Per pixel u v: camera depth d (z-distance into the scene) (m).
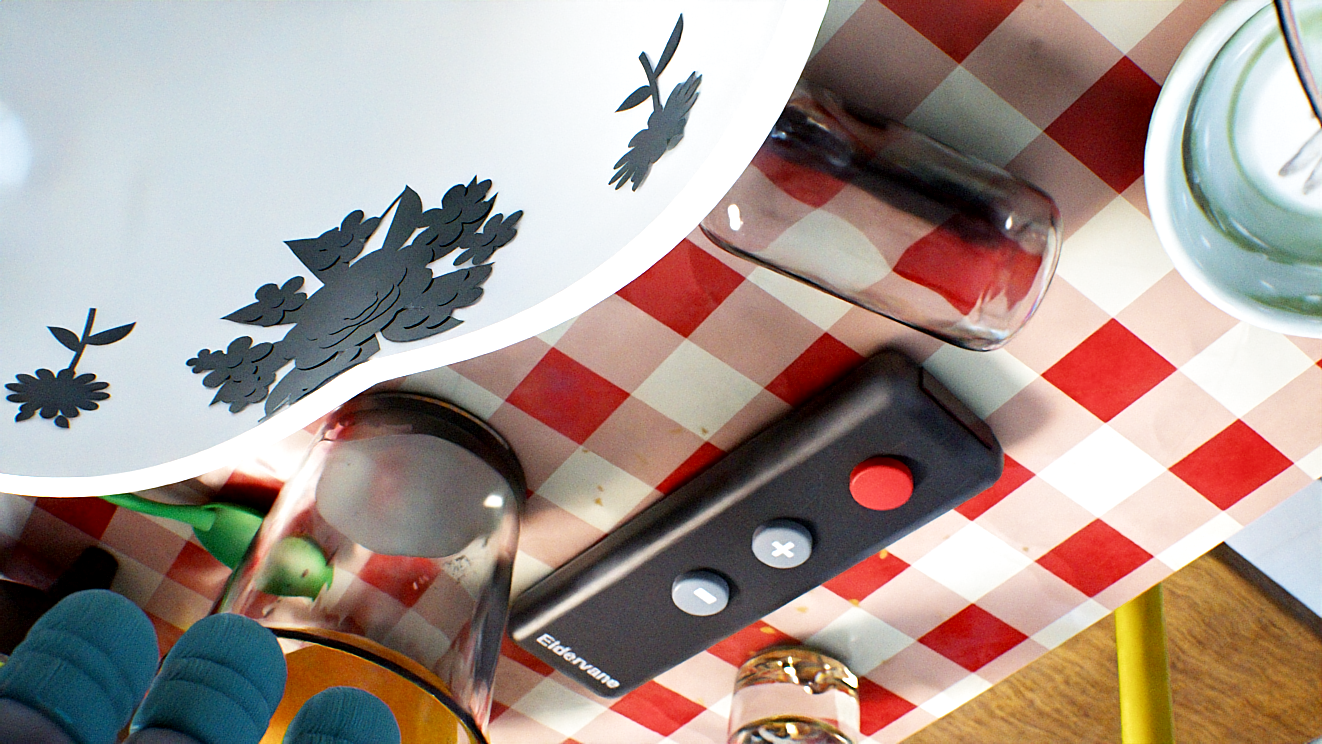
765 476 0.332
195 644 0.132
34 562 0.425
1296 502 1.327
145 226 0.249
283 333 0.227
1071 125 0.274
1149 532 0.354
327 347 0.214
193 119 0.254
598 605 0.373
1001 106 0.274
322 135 0.244
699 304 0.319
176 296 0.242
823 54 0.271
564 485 0.367
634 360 0.333
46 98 0.254
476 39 0.228
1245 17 0.229
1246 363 0.311
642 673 0.393
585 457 0.359
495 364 0.340
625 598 0.370
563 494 0.370
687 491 0.351
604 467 0.361
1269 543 1.372
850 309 0.315
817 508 0.336
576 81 0.208
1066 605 0.378
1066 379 0.321
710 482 0.344
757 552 0.345
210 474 0.382
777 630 0.400
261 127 0.250
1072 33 0.260
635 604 0.371
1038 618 0.383
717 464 0.348
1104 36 0.260
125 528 0.406
